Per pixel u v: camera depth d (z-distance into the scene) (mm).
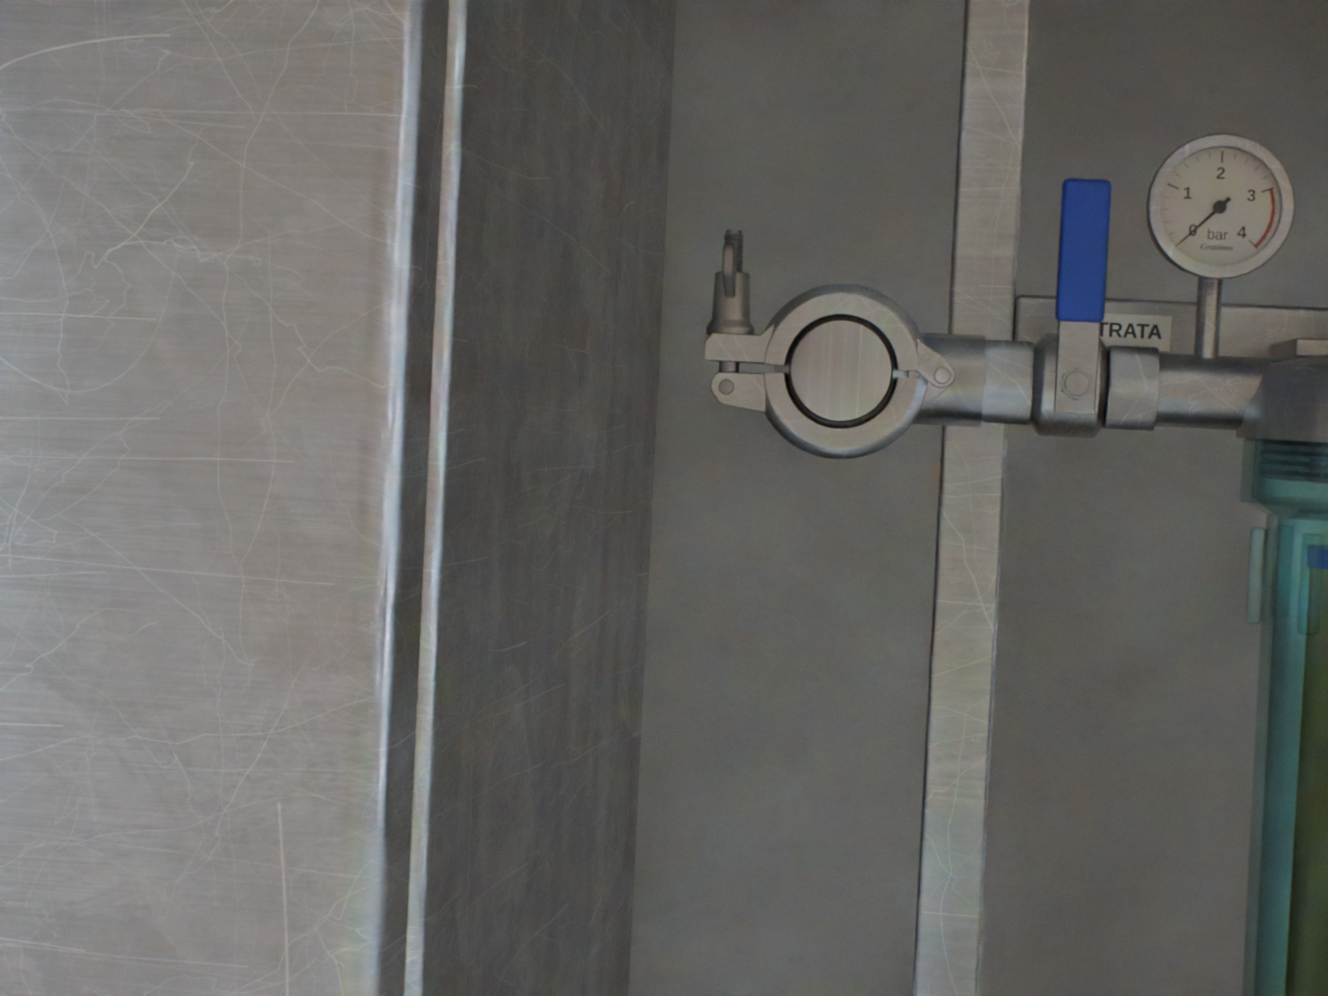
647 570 1297
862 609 1328
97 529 681
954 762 1086
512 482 858
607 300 1081
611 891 1213
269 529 676
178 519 679
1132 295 1306
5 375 683
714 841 1342
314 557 675
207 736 680
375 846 680
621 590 1188
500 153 801
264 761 678
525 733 916
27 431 683
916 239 1318
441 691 749
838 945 1336
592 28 992
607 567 1130
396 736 687
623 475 1172
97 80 677
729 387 889
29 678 685
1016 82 1073
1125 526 1311
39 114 679
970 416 970
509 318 834
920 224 1317
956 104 1313
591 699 1099
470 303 763
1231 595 1306
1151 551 1310
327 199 671
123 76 676
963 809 1086
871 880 1333
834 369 884
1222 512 1305
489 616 826
